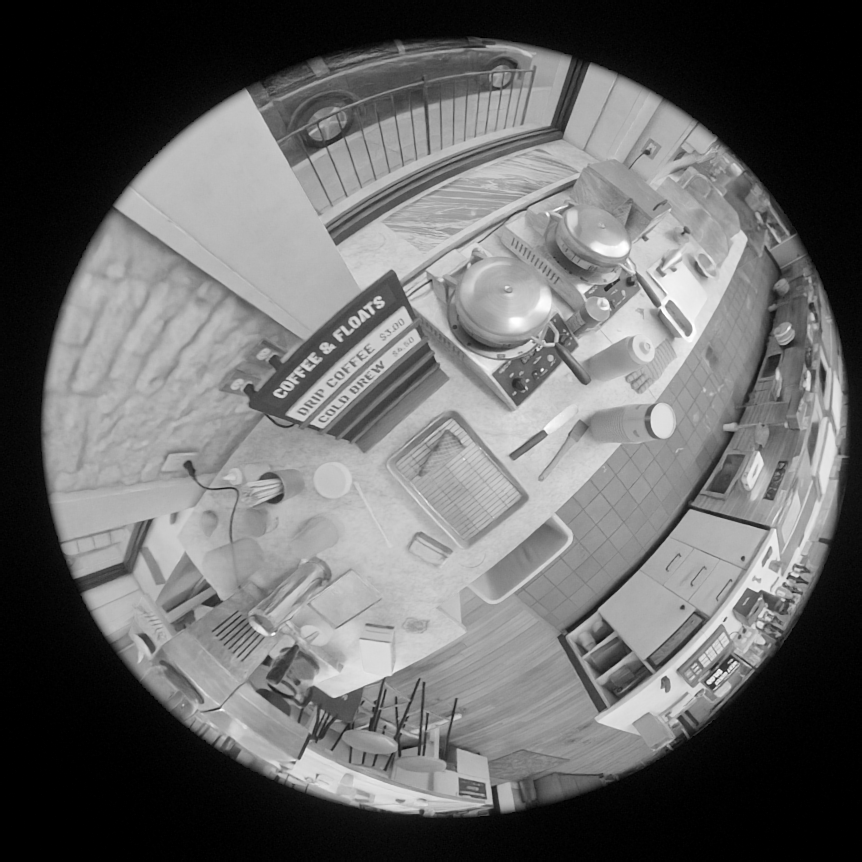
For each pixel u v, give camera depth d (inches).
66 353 4.98
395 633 29.05
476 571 29.36
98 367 8.01
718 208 27.94
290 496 26.76
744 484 44.09
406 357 22.50
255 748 9.92
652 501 65.08
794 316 48.60
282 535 29.53
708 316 30.43
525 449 29.15
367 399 24.30
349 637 29.01
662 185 27.21
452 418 29.26
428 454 29.75
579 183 26.99
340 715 36.79
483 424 29.93
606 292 27.26
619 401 29.98
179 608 36.36
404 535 29.54
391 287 15.67
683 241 29.23
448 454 27.25
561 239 24.02
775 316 62.80
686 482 65.19
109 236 4.07
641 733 22.74
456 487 29.62
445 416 29.31
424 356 25.22
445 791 33.12
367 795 20.11
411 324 19.49
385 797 21.09
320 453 29.88
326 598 29.06
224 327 16.43
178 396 16.90
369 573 29.37
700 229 28.18
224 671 14.55
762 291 67.93
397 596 29.26
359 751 51.75
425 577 29.35
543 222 24.76
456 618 30.75
